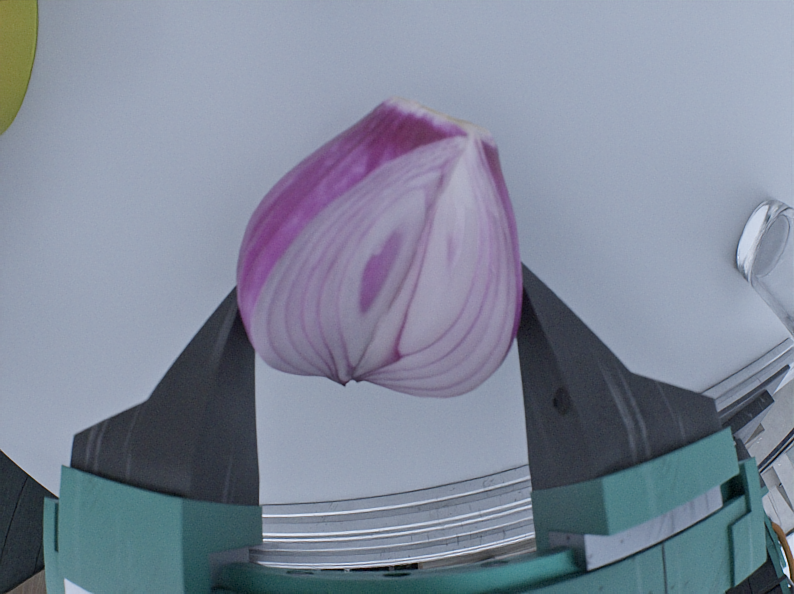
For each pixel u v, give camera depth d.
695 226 0.130
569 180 0.116
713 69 0.085
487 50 0.089
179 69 0.082
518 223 0.125
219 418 0.067
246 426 0.080
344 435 0.193
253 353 0.091
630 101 0.098
